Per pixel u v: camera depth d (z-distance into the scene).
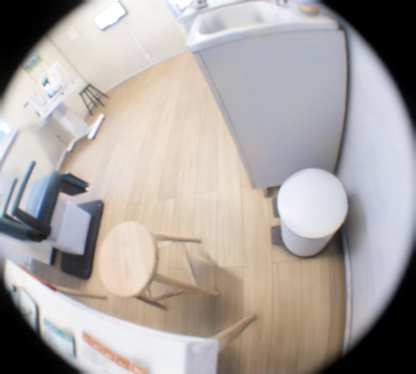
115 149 1.911
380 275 0.349
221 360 0.682
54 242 1.151
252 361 0.630
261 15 0.626
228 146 1.319
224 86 0.508
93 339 0.208
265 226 0.965
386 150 0.314
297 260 0.815
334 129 0.589
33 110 1.993
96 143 2.219
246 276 0.878
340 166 0.722
